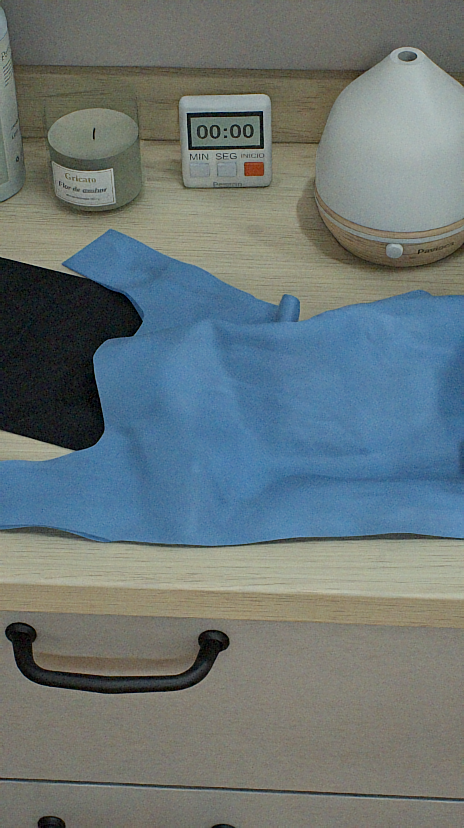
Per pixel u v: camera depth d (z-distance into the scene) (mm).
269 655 1206
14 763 1308
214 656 1186
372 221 1306
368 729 1252
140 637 1203
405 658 1198
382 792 1299
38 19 1430
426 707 1231
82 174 1373
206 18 1418
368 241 1319
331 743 1265
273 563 1134
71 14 1425
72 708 1260
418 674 1208
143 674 1229
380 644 1190
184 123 1385
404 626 1177
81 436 1223
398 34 1415
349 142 1290
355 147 1287
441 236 1313
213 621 1187
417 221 1300
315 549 1142
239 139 1393
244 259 1361
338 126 1300
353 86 1306
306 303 1321
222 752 1281
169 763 1294
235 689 1233
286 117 1454
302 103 1444
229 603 1129
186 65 1448
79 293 1335
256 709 1246
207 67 1448
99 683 1170
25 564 1139
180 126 1390
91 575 1131
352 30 1416
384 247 1318
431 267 1348
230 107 1375
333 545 1144
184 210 1408
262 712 1248
